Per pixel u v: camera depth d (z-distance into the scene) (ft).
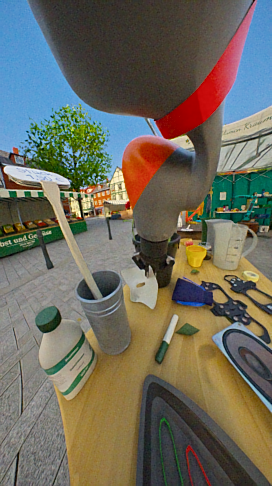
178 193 0.475
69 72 0.182
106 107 0.232
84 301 0.490
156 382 0.456
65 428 0.412
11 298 3.876
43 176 0.597
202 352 0.599
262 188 9.799
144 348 0.688
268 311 0.743
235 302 0.895
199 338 0.692
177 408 0.404
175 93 0.183
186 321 0.857
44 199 18.937
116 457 0.364
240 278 1.236
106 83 0.172
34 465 1.225
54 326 0.400
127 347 0.705
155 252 0.798
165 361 0.586
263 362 0.480
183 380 0.488
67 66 0.175
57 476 1.168
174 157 0.420
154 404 0.424
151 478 0.337
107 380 0.513
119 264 6.733
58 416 1.390
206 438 0.362
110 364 0.593
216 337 0.596
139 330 0.838
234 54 0.170
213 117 0.225
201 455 0.357
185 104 0.196
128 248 9.444
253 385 0.410
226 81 0.184
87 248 10.524
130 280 1.316
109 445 0.377
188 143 4.514
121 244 10.779
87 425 0.408
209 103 0.193
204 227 2.456
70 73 0.182
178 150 0.424
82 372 0.482
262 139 6.767
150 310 1.034
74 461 0.371
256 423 0.400
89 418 0.418
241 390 0.451
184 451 0.361
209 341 0.655
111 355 0.651
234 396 0.439
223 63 0.166
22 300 3.806
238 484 0.331
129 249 9.180
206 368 0.520
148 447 0.355
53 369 0.372
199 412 0.380
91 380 0.515
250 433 0.387
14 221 14.914
